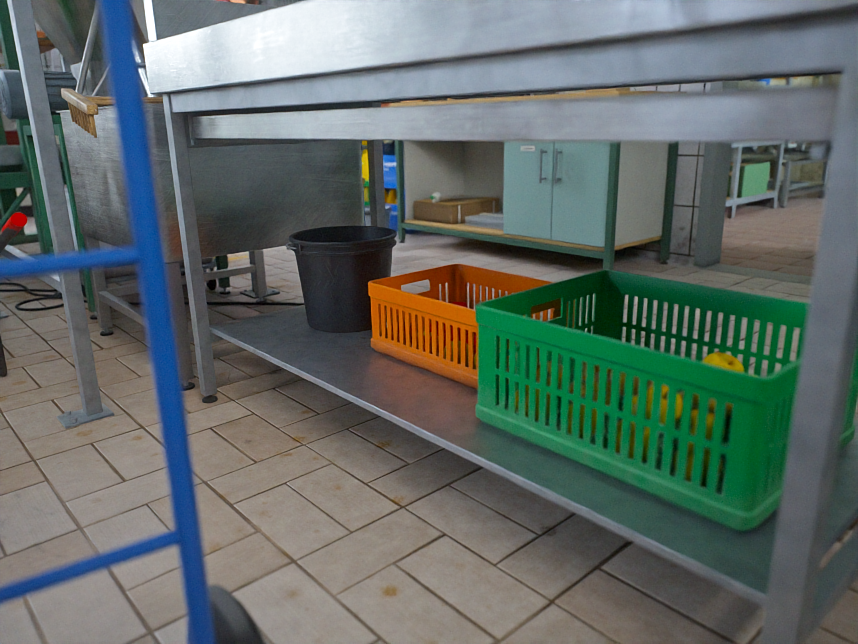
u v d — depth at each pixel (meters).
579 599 1.072
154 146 1.755
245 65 1.273
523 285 1.581
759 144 5.032
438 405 1.288
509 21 0.789
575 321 1.364
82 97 1.779
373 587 1.110
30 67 1.539
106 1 0.525
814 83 6.466
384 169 4.645
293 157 2.027
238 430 1.694
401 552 1.199
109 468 1.520
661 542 0.859
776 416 0.851
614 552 1.187
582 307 1.371
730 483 0.865
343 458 1.540
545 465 1.056
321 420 1.740
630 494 0.969
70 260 0.555
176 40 1.477
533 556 1.180
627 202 3.190
